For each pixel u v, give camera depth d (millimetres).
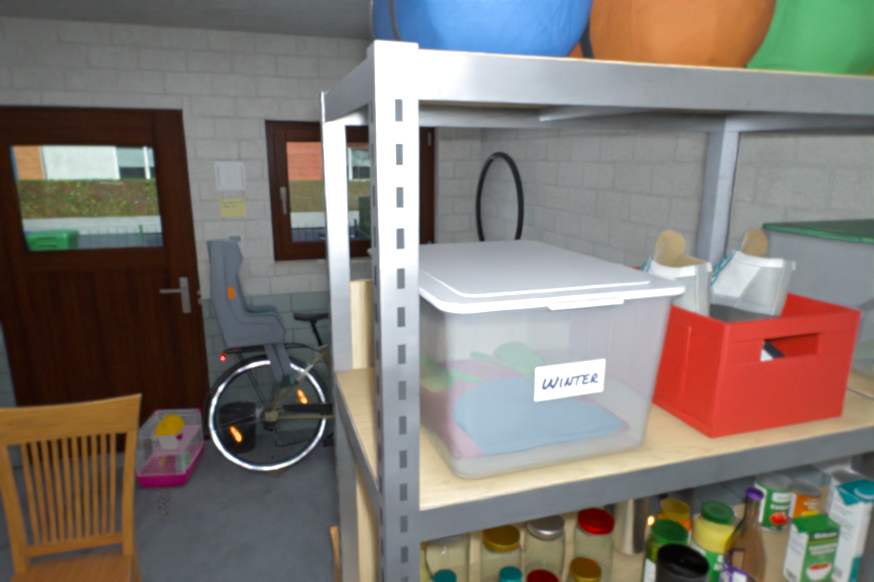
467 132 3820
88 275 3339
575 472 680
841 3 689
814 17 699
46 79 3060
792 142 1641
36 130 3092
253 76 3357
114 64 3136
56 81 3075
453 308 584
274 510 3046
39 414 1950
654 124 1078
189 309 3535
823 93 643
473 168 3891
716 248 1173
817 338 784
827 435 779
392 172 515
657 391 861
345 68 3498
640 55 650
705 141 1953
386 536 602
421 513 612
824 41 705
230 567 2622
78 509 1989
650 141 2223
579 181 2728
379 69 491
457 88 518
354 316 1027
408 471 592
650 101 580
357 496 1113
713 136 1127
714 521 1084
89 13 2874
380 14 718
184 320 3548
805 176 1609
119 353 3488
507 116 988
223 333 3102
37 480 1958
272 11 2824
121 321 3450
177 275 3475
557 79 545
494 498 636
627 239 2405
